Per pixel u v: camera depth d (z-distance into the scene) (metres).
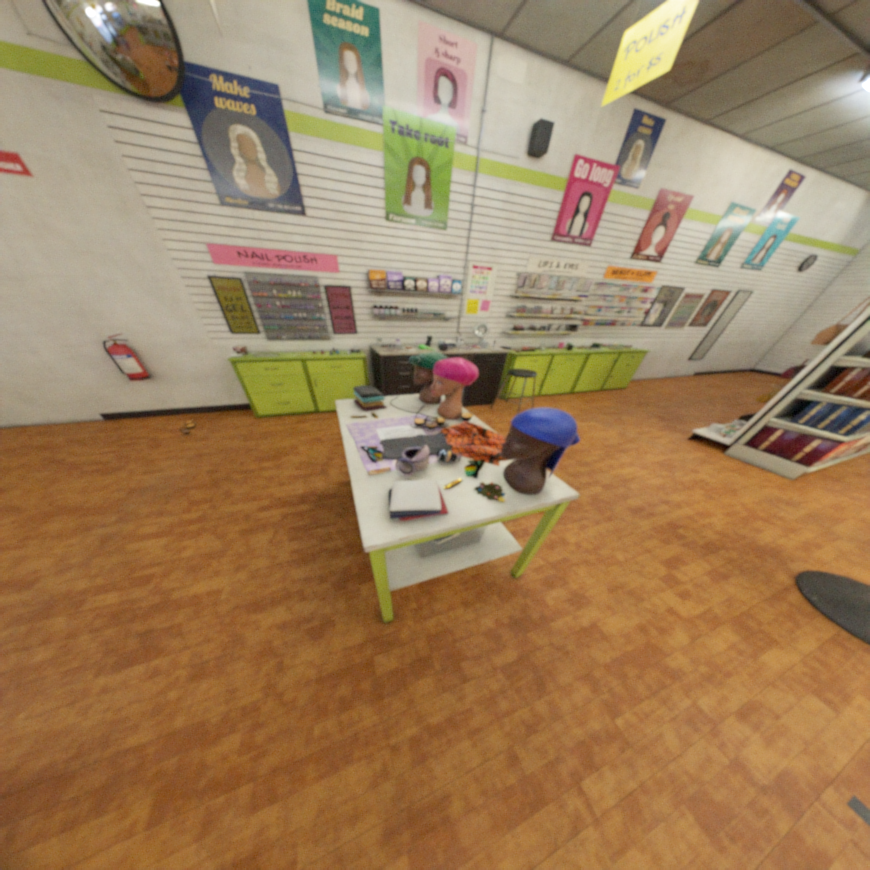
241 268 2.282
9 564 1.260
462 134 2.192
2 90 1.489
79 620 1.060
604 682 0.948
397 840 0.655
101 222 1.889
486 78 2.040
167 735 0.795
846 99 2.345
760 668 1.004
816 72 2.098
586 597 1.225
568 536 1.548
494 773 0.754
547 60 2.082
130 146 1.732
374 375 3.224
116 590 1.171
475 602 1.185
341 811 0.689
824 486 2.112
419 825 0.675
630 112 2.458
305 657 0.980
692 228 3.429
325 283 2.542
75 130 1.635
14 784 0.706
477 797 0.716
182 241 2.080
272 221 2.169
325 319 2.749
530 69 2.084
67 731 0.794
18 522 1.485
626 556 1.438
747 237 3.804
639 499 1.877
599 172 2.682
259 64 1.693
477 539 1.207
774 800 0.731
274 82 1.752
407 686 0.917
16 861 0.612
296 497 1.758
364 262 2.536
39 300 2.029
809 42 1.876
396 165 2.180
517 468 0.861
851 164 3.321
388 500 0.807
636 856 0.648
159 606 1.119
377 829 0.667
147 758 0.754
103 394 2.537
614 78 1.491
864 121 2.592
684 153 2.829
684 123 2.653
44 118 1.579
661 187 2.977
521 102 2.185
